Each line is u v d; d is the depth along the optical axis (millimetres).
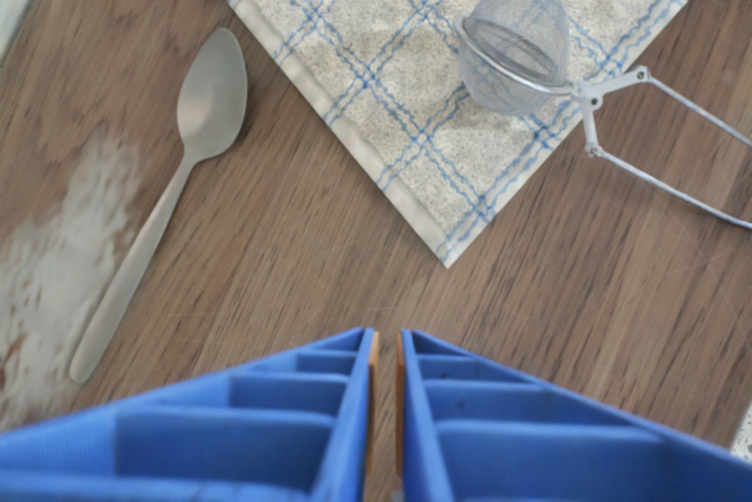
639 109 242
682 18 244
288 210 268
